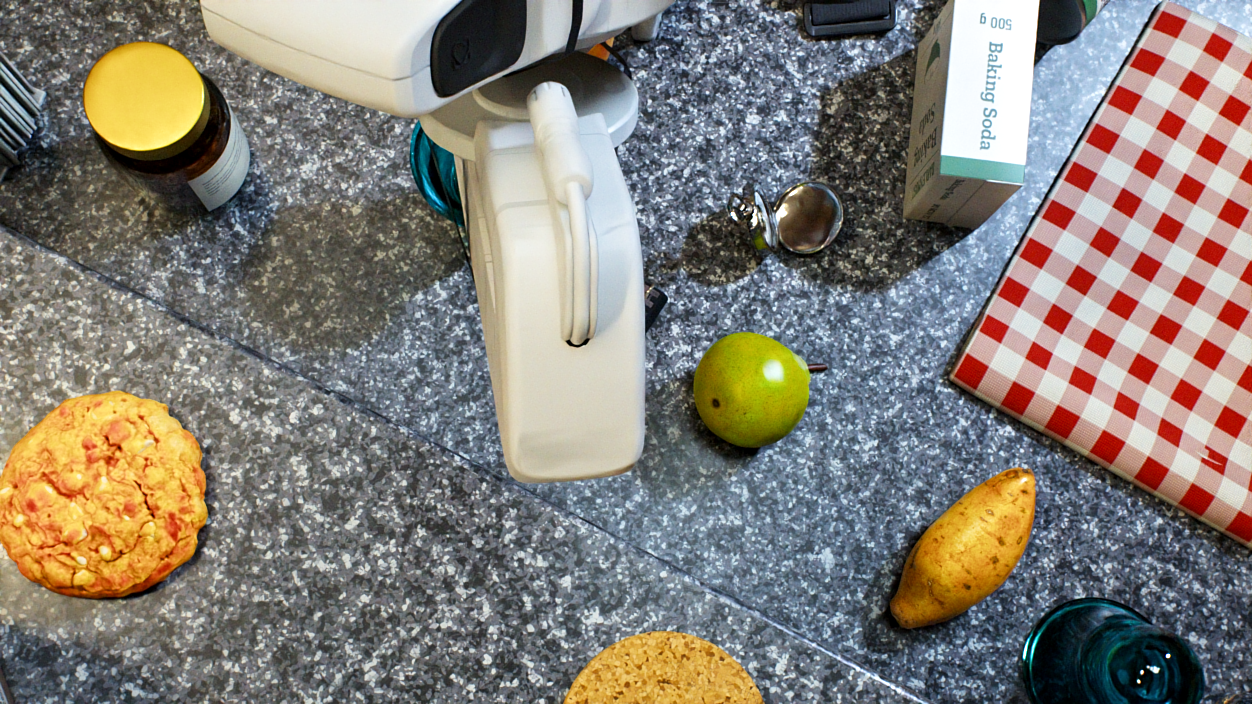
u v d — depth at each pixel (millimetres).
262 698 693
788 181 968
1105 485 938
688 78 979
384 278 940
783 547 919
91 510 684
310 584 704
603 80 436
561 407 371
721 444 930
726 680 700
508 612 707
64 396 717
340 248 942
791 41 988
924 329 952
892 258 961
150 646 695
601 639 706
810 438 934
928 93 938
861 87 984
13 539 684
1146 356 951
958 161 882
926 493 931
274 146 954
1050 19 967
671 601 712
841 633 910
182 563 698
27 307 724
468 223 465
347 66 335
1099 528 932
